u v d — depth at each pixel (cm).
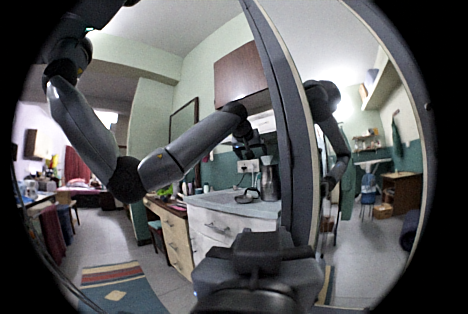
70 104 12.9
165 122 184.7
